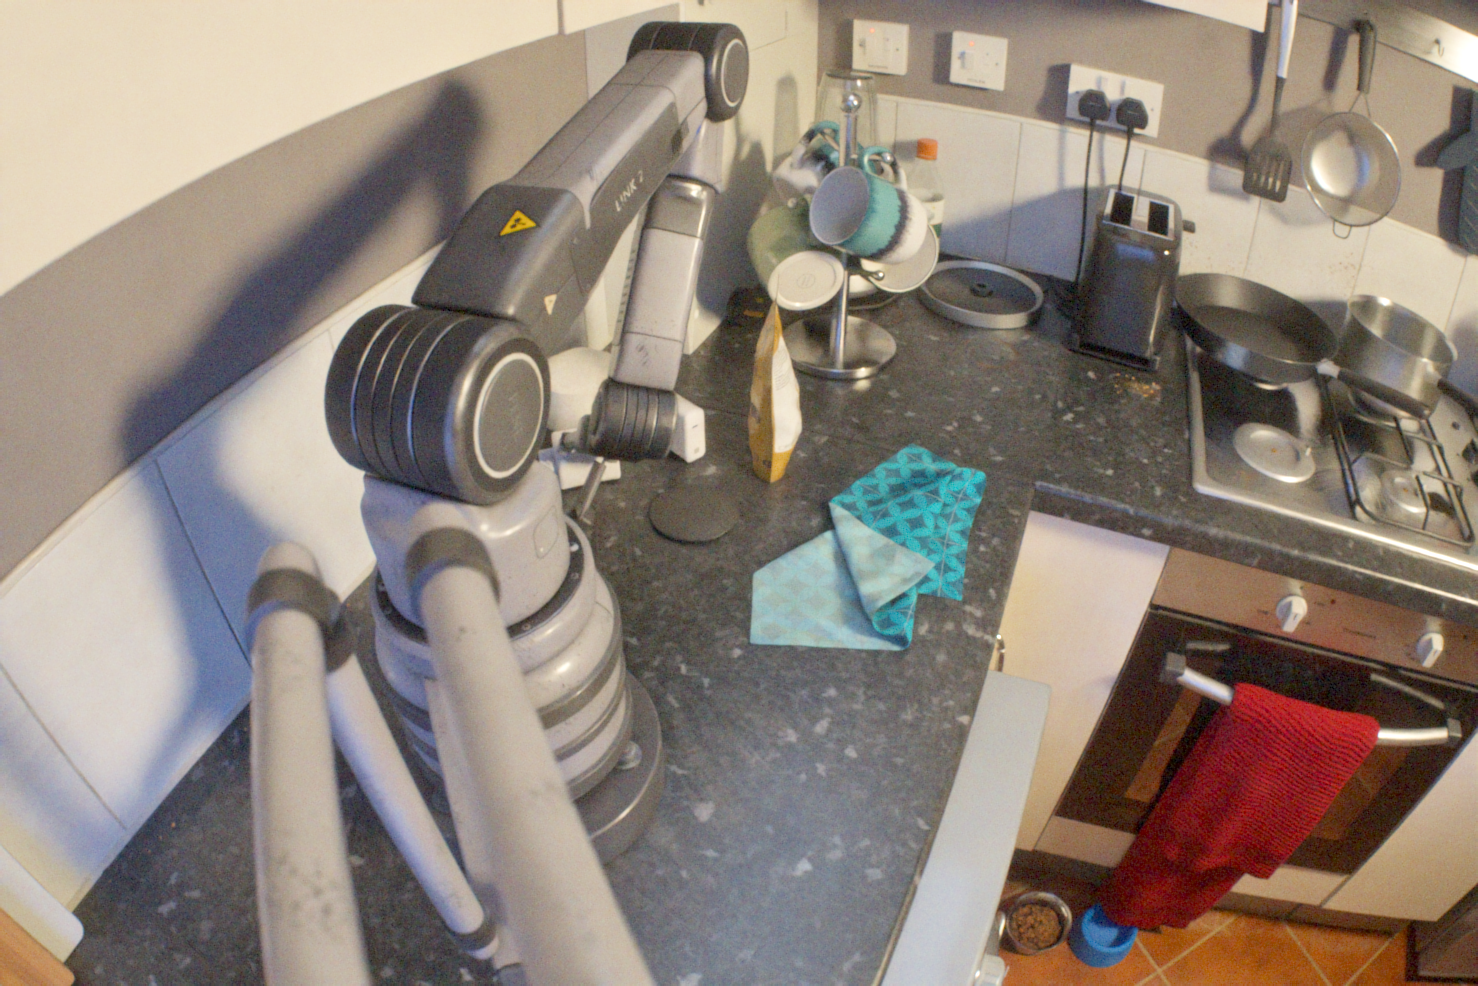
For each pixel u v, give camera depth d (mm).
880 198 940
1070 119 1245
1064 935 1337
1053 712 1171
